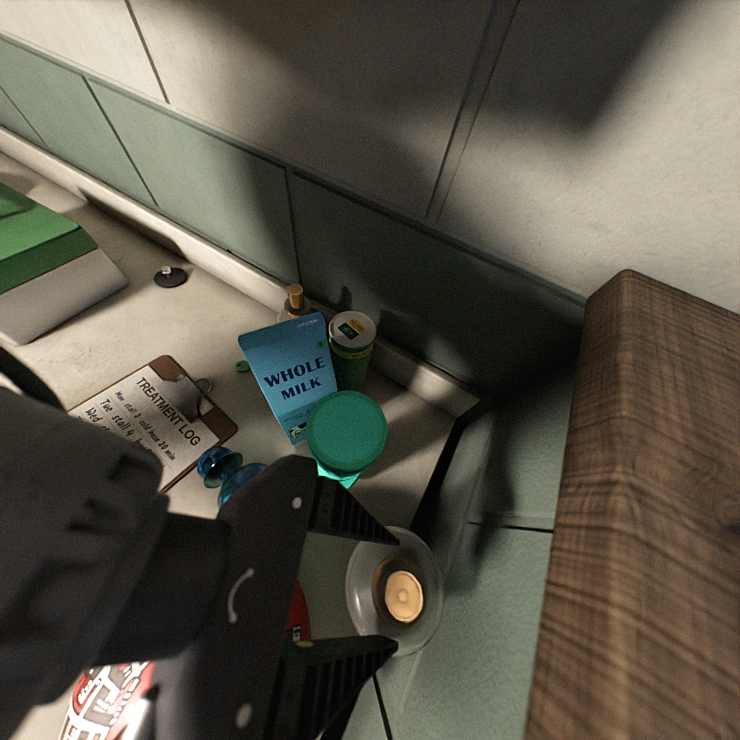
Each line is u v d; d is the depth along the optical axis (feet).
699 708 0.247
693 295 0.636
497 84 0.568
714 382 0.484
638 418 0.417
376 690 0.925
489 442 1.222
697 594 0.297
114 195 1.832
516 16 0.494
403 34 0.587
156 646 0.289
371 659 0.489
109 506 0.253
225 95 0.917
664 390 0.457
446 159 0.725
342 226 1.064
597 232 0.660
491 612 0.634
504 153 0.644
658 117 0.493
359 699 0.995
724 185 0.509
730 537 0.336
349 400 0.702
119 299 1.717
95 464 0.265
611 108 0.513
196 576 0.320
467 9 0.517
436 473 1.689
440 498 1.376
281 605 0.391
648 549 0.315
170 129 1.175
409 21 0.568
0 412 0.240
